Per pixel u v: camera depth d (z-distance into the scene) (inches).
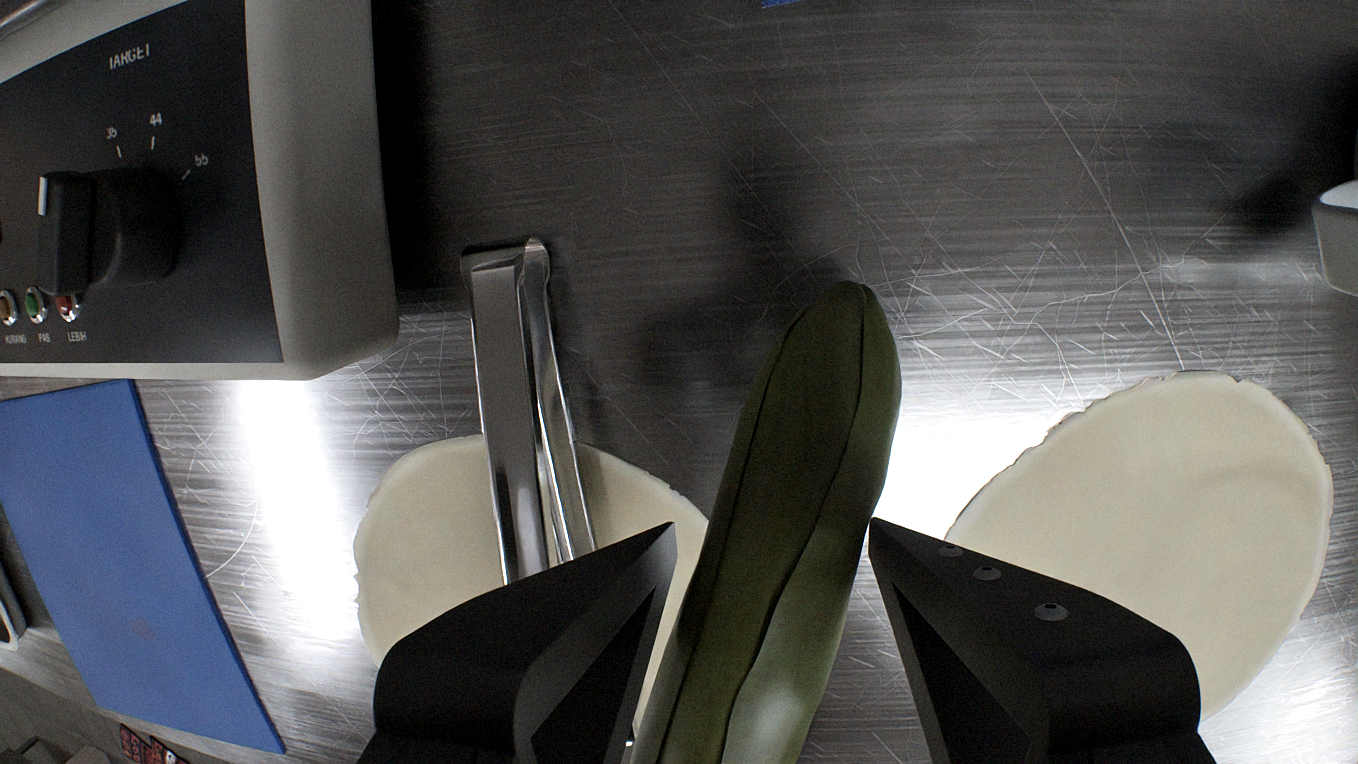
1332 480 6.44
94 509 9.51
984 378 6.84
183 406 8.59
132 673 10.68
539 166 6.94
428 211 7.25
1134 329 6.45
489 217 7.17
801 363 4.87
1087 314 6.49
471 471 8.02
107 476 9.20
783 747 4.44
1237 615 7.06
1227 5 5.38
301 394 8.17
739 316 7.06
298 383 8.13
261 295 5.28
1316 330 6.06
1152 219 6.13
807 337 4.97
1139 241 6.21
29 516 10.06
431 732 2.62
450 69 6.79
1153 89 5.78
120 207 4.57
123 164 5.18
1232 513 6.74
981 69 6.04
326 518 8.65
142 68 4.90
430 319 7.59
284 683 9.83
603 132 6.75
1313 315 6.03
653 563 4.83
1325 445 6.36
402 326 7.67
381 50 6.83
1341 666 7.04
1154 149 5.94
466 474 8.04
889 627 7.80
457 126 6.94
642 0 6.33
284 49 4.89
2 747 86.94
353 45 5.82
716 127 6.58
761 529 4.63
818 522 4.55
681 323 7.17
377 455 8.22
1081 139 6.05
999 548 7.29
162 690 10.59
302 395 8.17
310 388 8.12
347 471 8.37
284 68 4.92
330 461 8.37
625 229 6.99
